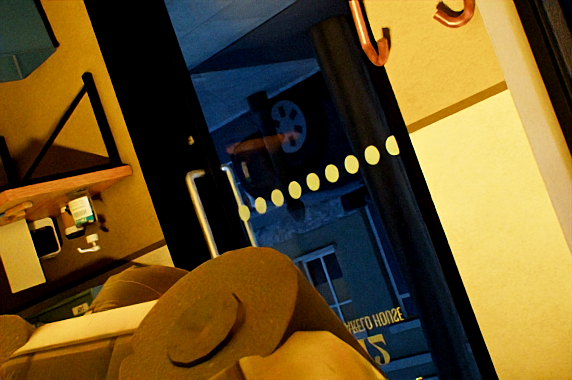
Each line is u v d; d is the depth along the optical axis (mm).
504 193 2323
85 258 3555
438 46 2375
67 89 3443
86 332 122
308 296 105
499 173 2322
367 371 97
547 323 2308
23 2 3327
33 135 3640
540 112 2325
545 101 2352
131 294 181
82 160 3459
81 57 3355
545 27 2364
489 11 2308
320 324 105
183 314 110
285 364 96
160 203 3203
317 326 104
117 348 114
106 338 117
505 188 2319
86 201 3180
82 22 3315
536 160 2257
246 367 98
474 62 2315
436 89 2400
